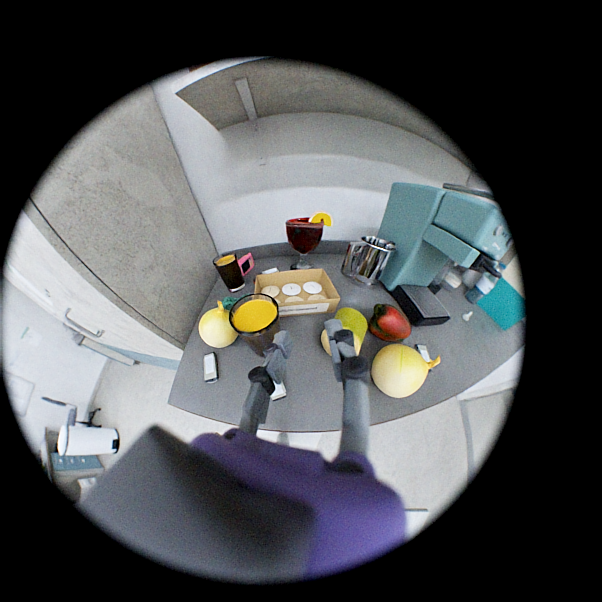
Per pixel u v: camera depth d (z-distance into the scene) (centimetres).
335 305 24.4
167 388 109.8
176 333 28.7
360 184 22.2
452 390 8.4
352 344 6.0
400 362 10.8
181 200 24.7
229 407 18.9
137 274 17.6
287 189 29.2
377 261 21.7
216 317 21.0
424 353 14.5
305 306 25.1
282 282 34.7
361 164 16.8
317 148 16.6
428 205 7.6
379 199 23.8
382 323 16.9
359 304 26.6
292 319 27.8
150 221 17.7
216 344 21.8
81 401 79.6
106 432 61.9
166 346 29.5
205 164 21.7
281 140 16.2
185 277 31.8
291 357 22.6
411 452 34.4
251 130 13.9
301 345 23.7
